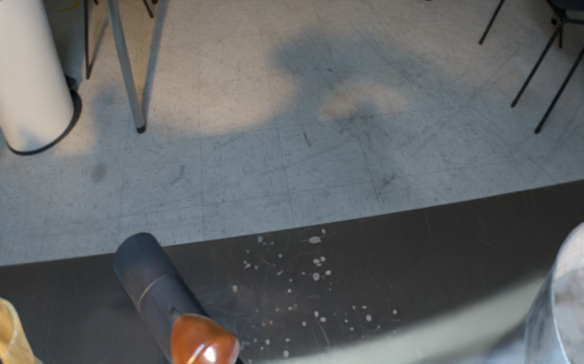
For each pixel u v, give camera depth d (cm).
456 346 42.8
